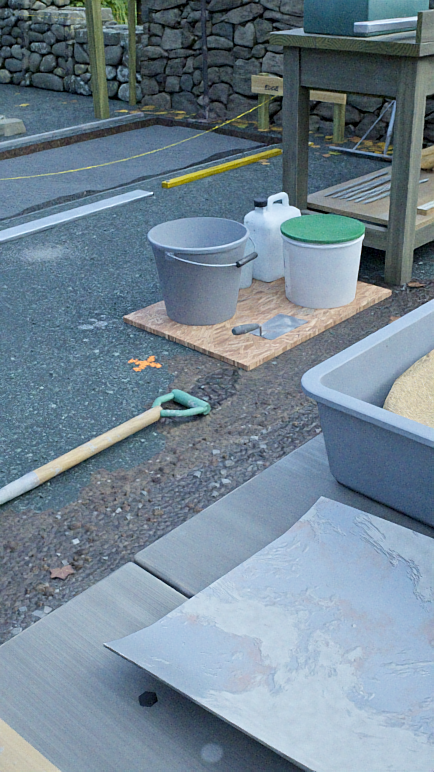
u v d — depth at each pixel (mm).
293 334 2587
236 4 5375
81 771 291
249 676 320
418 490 393
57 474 1954
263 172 4388
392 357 462
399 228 2872
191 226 2768
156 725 308
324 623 344
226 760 294
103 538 1767
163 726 307
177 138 5357
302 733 299
